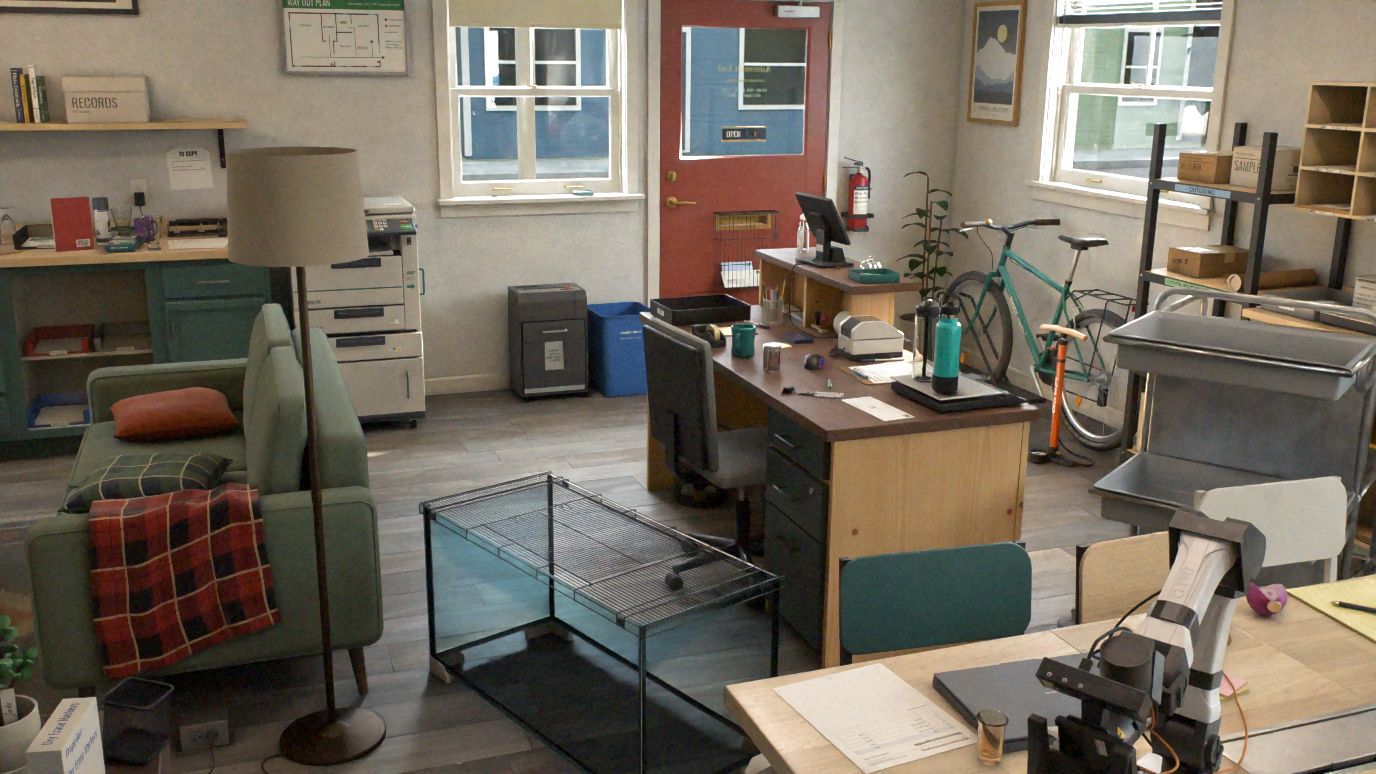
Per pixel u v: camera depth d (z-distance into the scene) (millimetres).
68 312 5868
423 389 5882
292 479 3409
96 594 3130
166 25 5723
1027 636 2260
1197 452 3770
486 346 6613
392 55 6075
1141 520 3509
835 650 3655
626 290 6807
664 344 4024
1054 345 6547
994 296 6420
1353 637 2270
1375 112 4289
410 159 6243
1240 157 4802
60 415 5602
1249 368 3250
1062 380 5536
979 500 3703
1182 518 1625
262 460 3410
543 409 6326
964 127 7184
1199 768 1690
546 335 6372
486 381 6650
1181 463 3785
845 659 2470
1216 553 1580
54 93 5635
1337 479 2960
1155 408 3822
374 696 3500
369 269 5660
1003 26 6718
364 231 2949
